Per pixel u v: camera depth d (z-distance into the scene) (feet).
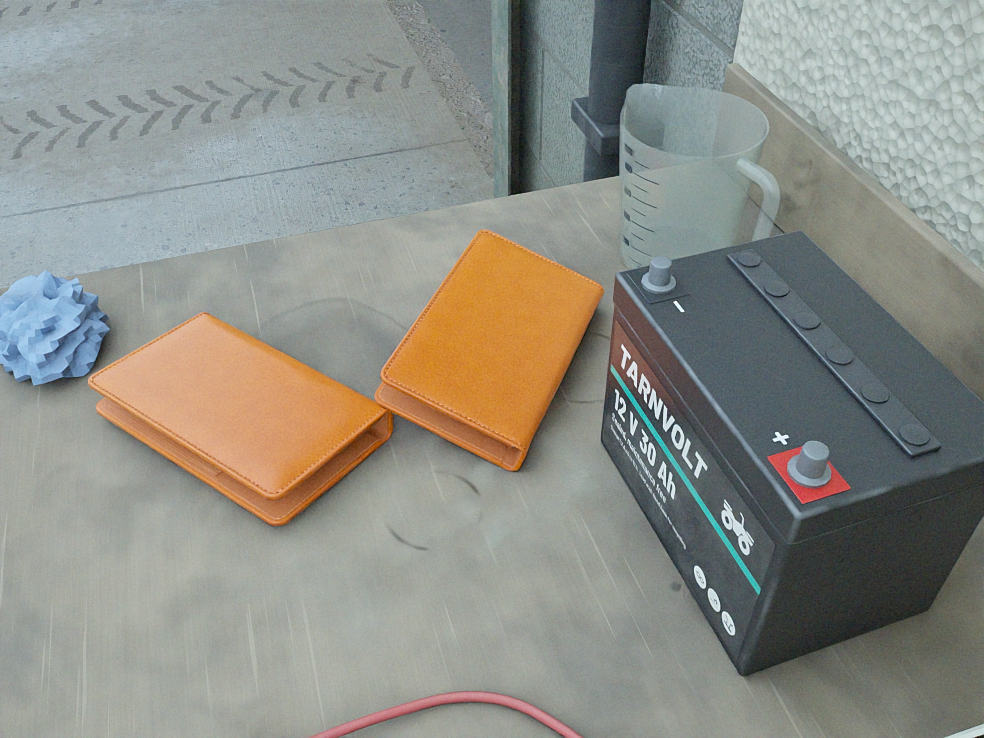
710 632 1.740
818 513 1.344
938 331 2.148
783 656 1.664
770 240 1.839
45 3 9.392
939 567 1.637
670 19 3.543
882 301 2.323
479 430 1.985
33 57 8.440
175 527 1.939
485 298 2.235
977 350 2.039
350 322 2.428
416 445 2.102
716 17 3.215
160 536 1.923
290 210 6.505
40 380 2.201
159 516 1.961
